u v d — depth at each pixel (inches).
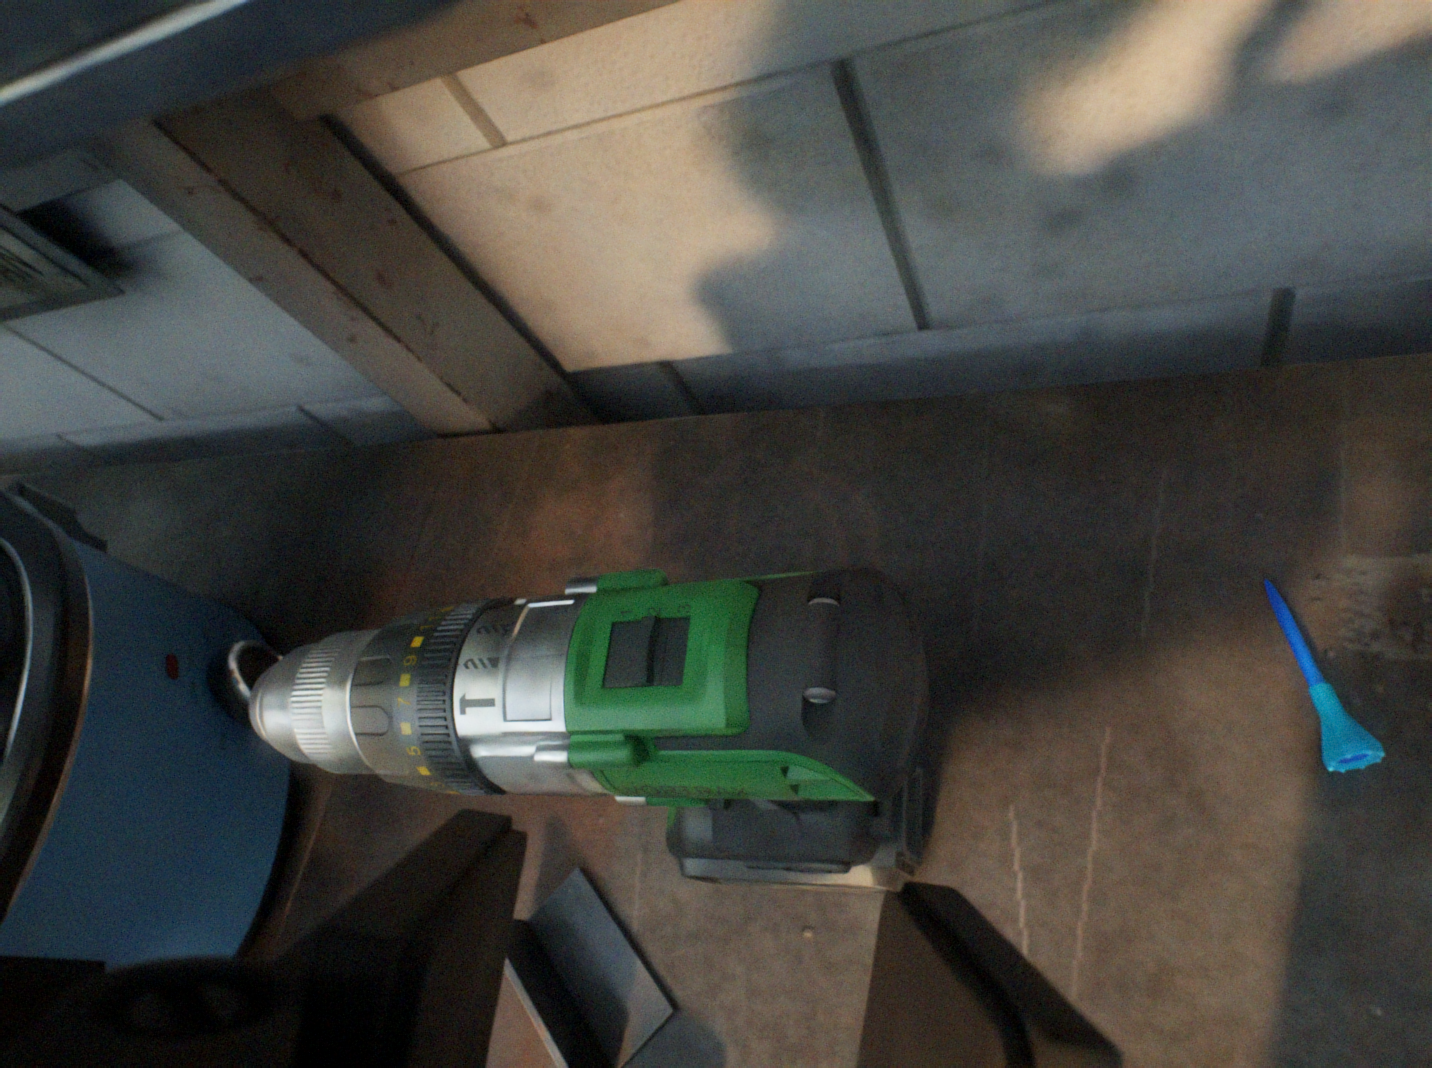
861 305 22.50
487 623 9.29
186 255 25.72
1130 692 14.77
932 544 17.40
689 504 20.27
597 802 17.86
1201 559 15.25
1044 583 16.16
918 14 15.41
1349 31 14.39
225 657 19.75
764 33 16.24
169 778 17.80
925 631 16.67
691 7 16.02
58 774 15.73
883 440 18.93
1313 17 14.29
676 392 27.72
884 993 3.49
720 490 20.09
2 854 14.81
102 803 16.49
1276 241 18.42
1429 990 11.70
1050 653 15.57
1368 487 14.69
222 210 18.01
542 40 15.98
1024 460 17.40
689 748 7.98
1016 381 24.21
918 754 8.28
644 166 19.59
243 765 19.51
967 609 16.53
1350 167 16.58
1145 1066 12.53
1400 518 14.30
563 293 24.18
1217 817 13.50
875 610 7.87
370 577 23.50
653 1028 15.31
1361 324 20.13
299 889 19.90
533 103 18.59
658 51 16.96
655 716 7.87
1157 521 15.84
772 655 7.64
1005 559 16.66
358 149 20.66
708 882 15.79
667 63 17.16
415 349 21.79
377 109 19.46
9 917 15.12
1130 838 13.84
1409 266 18.41
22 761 15.46
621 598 8.58
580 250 22.47
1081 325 21.77
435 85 18.59
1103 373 23.27
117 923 16.69
